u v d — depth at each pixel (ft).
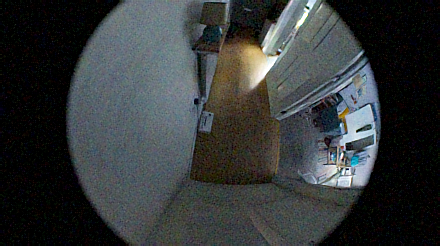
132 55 0.313
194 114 2.821
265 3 4.101
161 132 1.002
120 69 0.268
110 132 0.279
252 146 3.720
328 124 3.840
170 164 1.336
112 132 0.297
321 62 1.307
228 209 1.445
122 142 0.388
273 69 4.070
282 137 4.048
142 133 0.633
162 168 1.040
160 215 0.696
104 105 0.218
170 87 1.028
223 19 0.889
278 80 3.694
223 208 1.475
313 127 4.680
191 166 3.161
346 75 0.679
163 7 0.250
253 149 3.688
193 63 1.607
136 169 0.514
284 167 3.612
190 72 1.605
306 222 0.451
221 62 4.892
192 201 1.541
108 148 0.251
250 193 2.355
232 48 5.575
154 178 0.803
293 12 1.932
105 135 0.236
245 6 5.617
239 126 3.892
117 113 0.334
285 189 2.301
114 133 0.314
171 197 1.265
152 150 0.812
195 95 2.349
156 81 0.707
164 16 0.345
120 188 0.262
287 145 3.966
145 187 0.589
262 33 5.626
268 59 5.869
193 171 3.115
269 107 4.419
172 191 1.356
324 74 1.321
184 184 2.374
